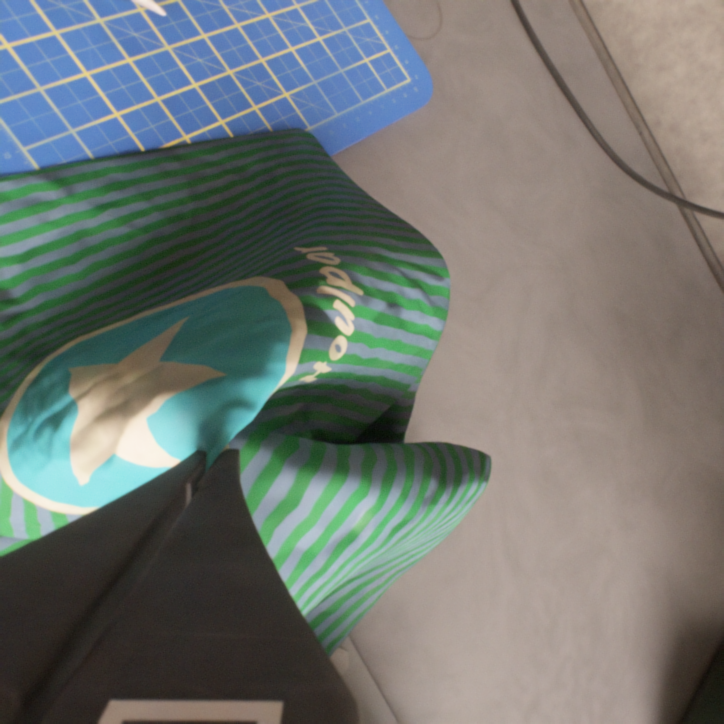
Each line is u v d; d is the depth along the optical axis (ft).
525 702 1.010
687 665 1.227
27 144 0.808
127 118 0.887
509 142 1.335
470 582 1.011
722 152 1.505
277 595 0.233
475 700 0.963
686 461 1.385
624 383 1.338
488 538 1.051
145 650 0.196
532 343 1.221
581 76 1.543
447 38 1.312
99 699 0.173
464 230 1.199
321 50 1.107
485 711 0.967
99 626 0.238
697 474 1.394
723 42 1.389
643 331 1.419
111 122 0.873
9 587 0.234
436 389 1.070
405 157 1.165
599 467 1.234
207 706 0.170
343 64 1.126
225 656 0.193
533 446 1.155
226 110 0.975
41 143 0.817
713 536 1.370
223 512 0.317
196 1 0.996
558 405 1.216
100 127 0.863
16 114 0.810
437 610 0.967
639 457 1.305
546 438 1.178
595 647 1.115
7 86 0.812
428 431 1.040
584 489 1.197
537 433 1.169
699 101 1.491
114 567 0.258
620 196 1.503
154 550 0.308
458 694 0.950
